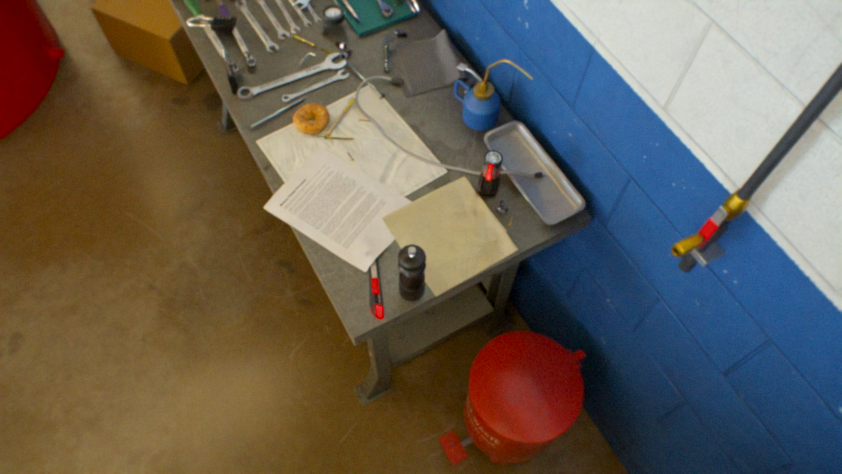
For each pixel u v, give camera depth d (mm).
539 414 1684
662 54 1088
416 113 1622
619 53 1186
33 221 2424
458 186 1506
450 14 1736
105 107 2691
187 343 2204
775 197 1004
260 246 2387
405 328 1986
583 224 1494
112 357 2176
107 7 2612
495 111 1553
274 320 2248
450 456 1949
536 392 1708
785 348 1132
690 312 1342
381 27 1757
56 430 2058
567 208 1490
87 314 2249
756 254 1095
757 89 945
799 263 1019
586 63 1289
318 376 2155
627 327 1612
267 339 2215
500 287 1887
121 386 2129
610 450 2054
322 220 1466
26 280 2307
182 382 2139
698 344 1366
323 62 1689
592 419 2091
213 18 1729
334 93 1649
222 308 2267
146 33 2569
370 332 1355
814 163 913
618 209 1416
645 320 1519
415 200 1488
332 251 1430
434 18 1837
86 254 2361
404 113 1621
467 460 2033
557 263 1815
